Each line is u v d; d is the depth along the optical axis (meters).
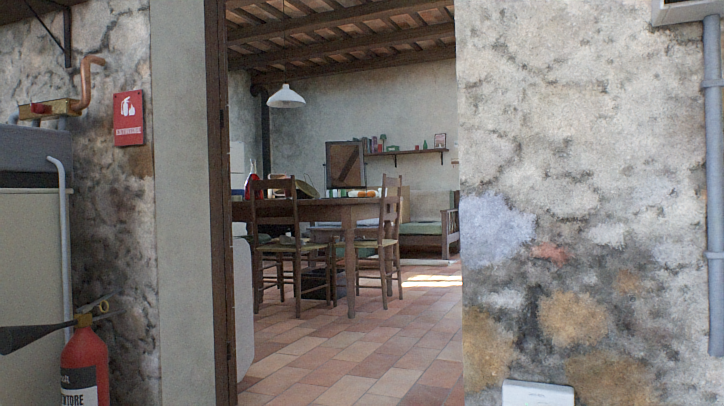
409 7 4.292
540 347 0.999
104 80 1.472
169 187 1.470
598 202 0.943
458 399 1.802
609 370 0.941
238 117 6.692
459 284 4.096
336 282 3.380
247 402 1.827
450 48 5.812
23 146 1.283
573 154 0.962
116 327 1.484
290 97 3.529
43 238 1.288
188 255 1.537
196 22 1.590
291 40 5.440
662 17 0.844
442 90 6.374
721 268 0.835
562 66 0.968
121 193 1.455
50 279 1.303
